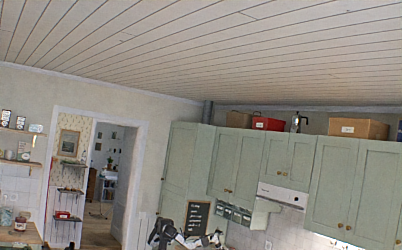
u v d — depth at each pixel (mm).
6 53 2977
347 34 1368
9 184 3584
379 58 1587
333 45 1538
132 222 4315
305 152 3011
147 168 4398
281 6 1219
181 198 4026
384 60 1601
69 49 2484
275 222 3628
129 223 4300
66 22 1791
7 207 3429
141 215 4370
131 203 4313
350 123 2717
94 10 1547
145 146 4372
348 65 1810
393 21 1146
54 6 1543
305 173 2966
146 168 4391
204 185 4073
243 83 2857
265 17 1352
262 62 2074
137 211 4356
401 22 1138
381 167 2410
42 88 3730
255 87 2951
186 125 4166
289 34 1502
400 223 2214
